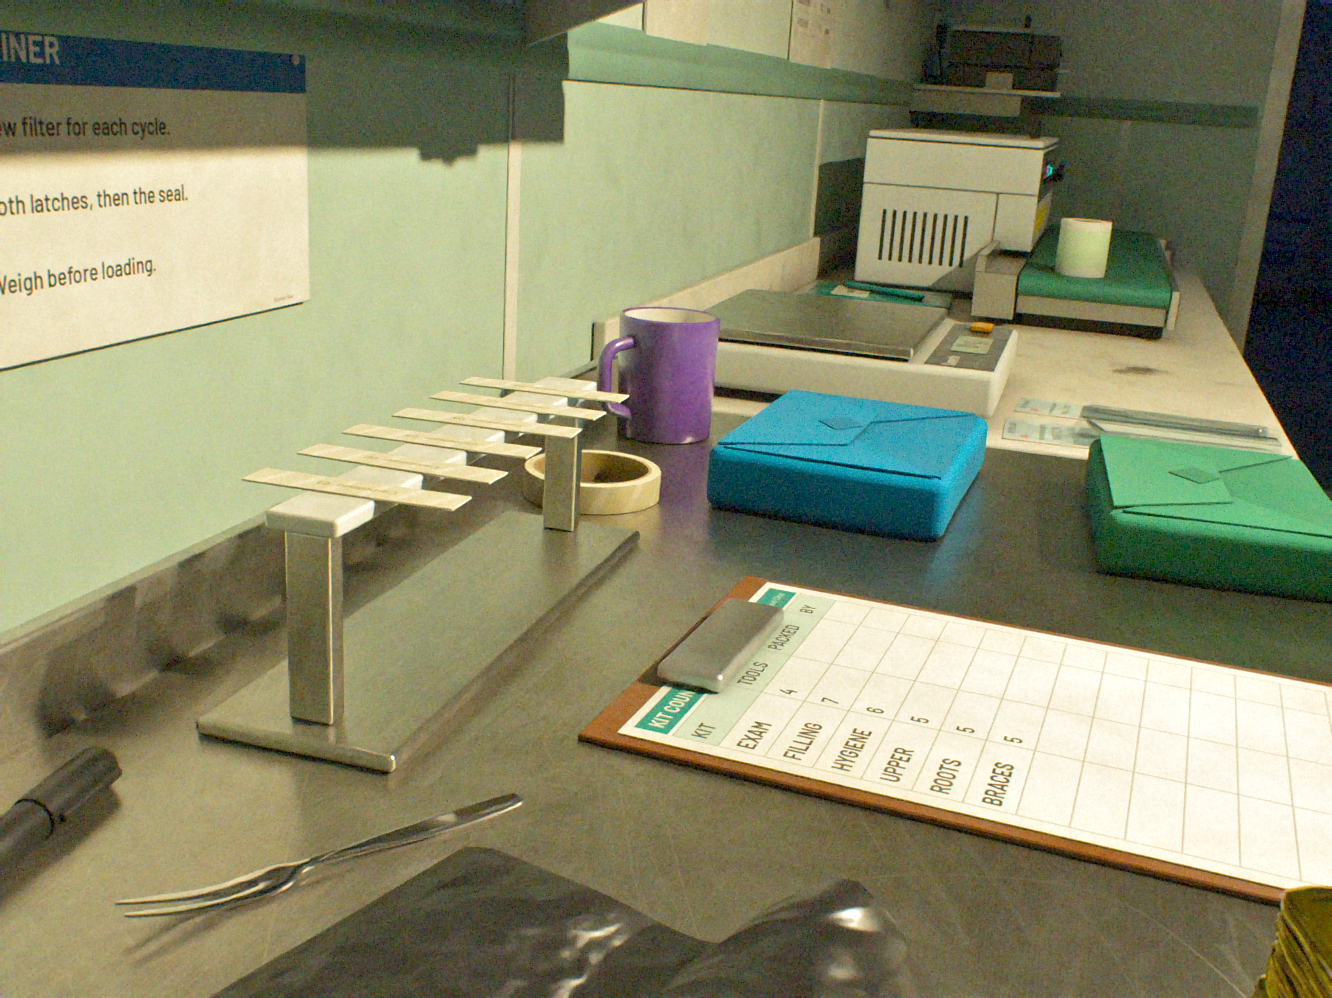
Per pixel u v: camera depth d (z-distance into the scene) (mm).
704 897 464
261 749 545
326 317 845
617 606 721
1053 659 678
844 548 839
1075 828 517
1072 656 683
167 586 608
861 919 374
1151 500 830
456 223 999
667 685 619
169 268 687
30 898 439
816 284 2100
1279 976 366
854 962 358
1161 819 528
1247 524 798
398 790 521
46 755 530
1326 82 9346
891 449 915
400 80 892
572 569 748
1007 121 3450
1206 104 3303
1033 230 2092
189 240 700
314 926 435
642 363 1044
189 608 626
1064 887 484
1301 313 9205
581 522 830
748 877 478
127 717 564
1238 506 835
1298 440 5377
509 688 615
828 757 561
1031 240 2087
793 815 521
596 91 1231
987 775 554
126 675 589
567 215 1205
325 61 804
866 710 607
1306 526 802
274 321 791
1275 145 3284
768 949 354
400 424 959
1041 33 3374
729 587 759
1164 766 572
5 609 618
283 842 481
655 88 1387
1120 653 691
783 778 543
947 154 2088
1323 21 9372
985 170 2078
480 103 1009
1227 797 549
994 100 3070
